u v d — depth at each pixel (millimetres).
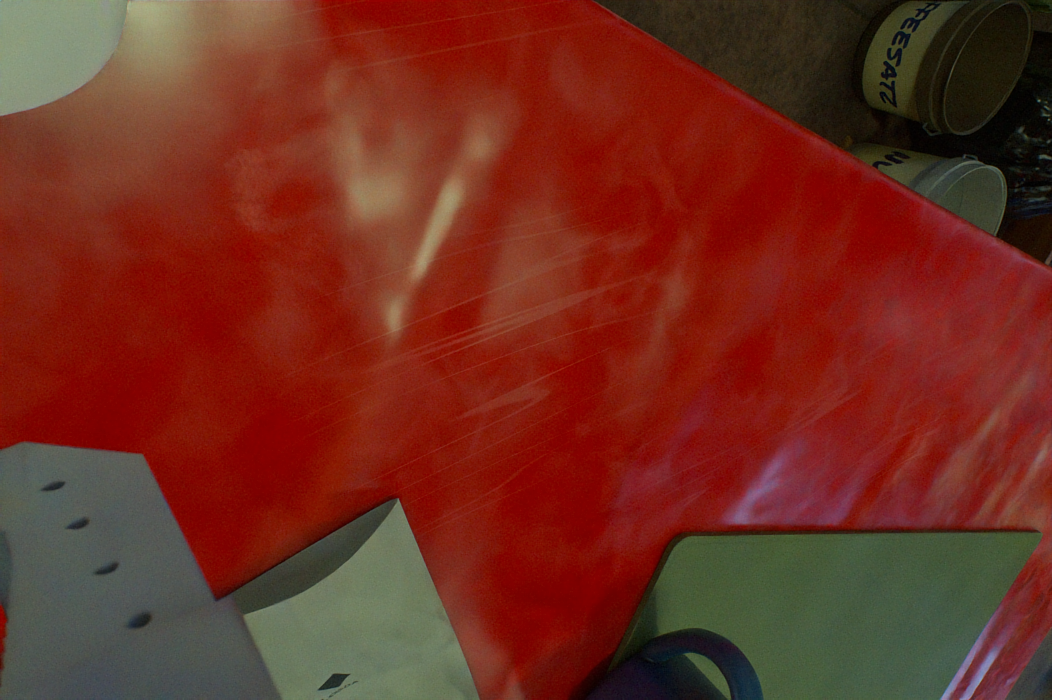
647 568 396
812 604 516
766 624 491
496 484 309
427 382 268
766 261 342
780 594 484
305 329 235
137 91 186
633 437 344
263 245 217
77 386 207
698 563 414
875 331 419
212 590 257
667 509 384
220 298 217
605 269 292
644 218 291
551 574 354
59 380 204
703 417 367
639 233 293
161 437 225
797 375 396
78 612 77
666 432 356
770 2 1284
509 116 242
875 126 1574
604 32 248
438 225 244
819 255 362
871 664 625
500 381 287
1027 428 599
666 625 423
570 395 311
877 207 370
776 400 395
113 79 182
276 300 226
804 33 1356
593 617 388
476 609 336
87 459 101
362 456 267
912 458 514
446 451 287
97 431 215
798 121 1444
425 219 241
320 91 208
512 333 280
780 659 525
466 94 231
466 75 228
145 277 204
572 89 250
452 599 324
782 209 333
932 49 1323
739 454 398
